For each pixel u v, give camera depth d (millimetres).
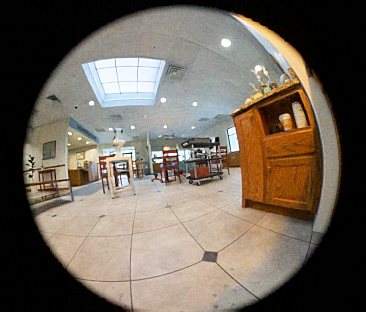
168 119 4519
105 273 191
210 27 631
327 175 165
